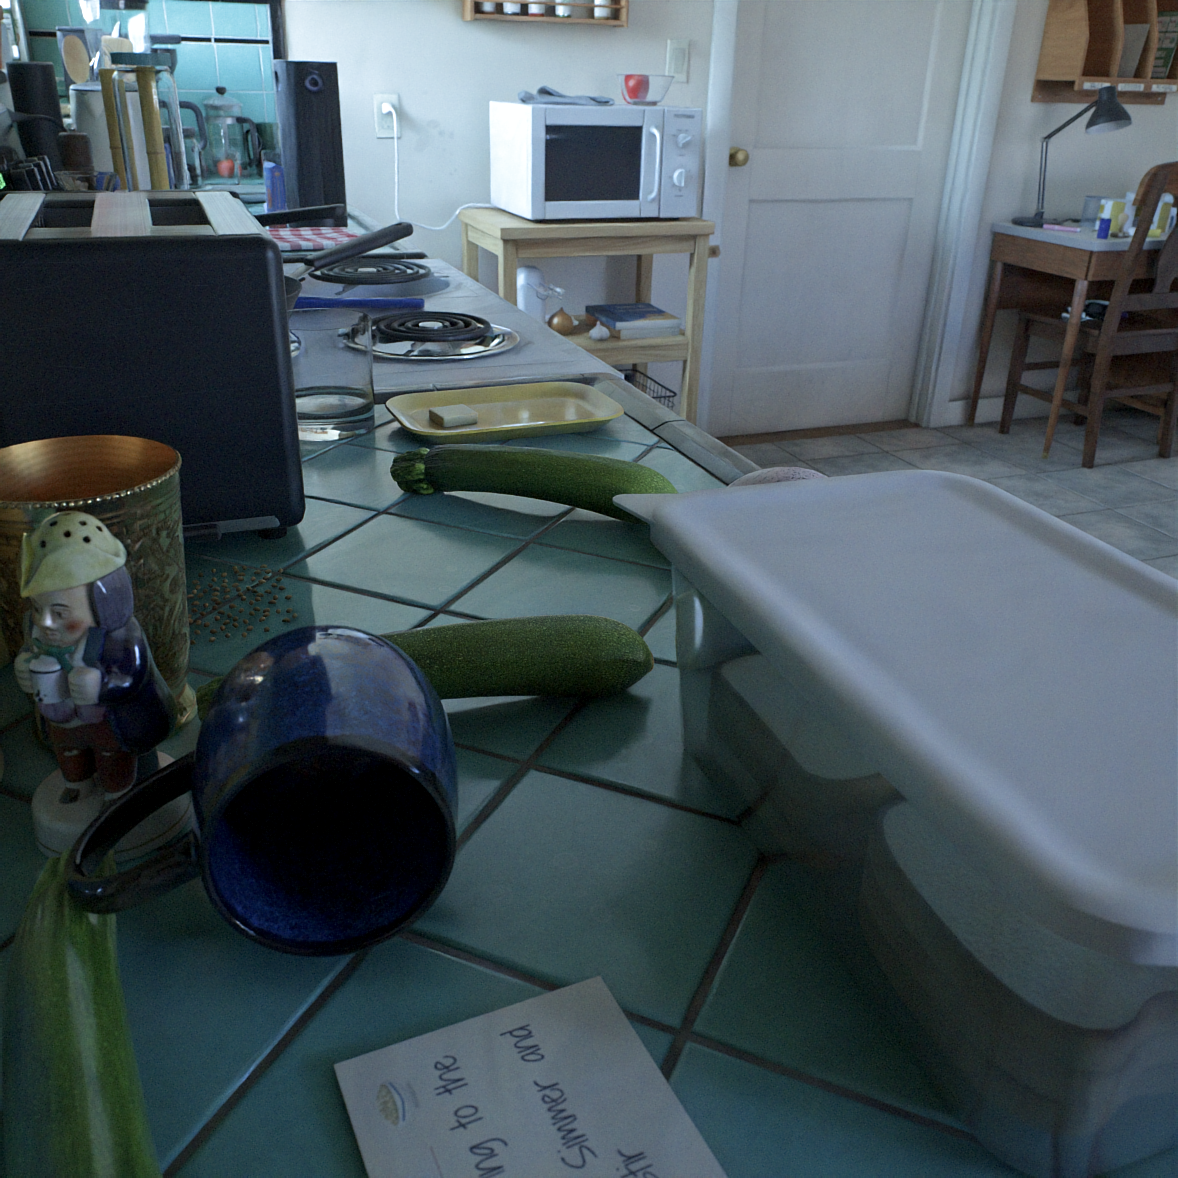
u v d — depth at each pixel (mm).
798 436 3985
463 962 368
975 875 350
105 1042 297
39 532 371
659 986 361
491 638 495
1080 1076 297
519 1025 341
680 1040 343
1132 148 3969
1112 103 3447
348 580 638
